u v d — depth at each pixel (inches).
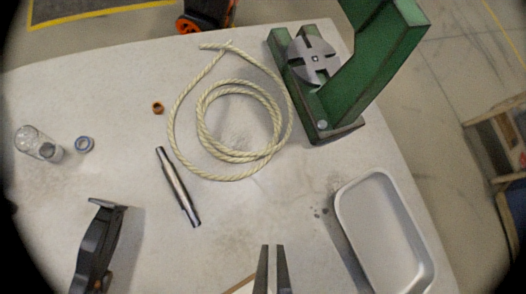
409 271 16.05
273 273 13.82
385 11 10.76
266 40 19.63
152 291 11.73
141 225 12.77
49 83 13.80
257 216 14.77
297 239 14.94
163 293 11.85
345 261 15.25
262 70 18.74
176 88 16.22
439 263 17.12
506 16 128.00
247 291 12.93
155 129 14.87
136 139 14.32
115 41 51.17
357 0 11.65
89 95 14.36
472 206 63.92
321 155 17.55
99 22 51.61
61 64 14.44
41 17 47.33
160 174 14.03
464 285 54.06
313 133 16.75
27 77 13.44
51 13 48.44
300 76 17.01
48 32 47.14
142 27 54.32
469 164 69.39
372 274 15.26
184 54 17.31
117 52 15.89
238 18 63.25
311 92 17.37
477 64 91.88
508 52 108.31
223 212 14.29
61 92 13.87
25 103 12.91
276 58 18.86
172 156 14.60
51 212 11.52
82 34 49.43
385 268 15.65
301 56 17.70
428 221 18.18
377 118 20.35
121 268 11.70
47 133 12.83
